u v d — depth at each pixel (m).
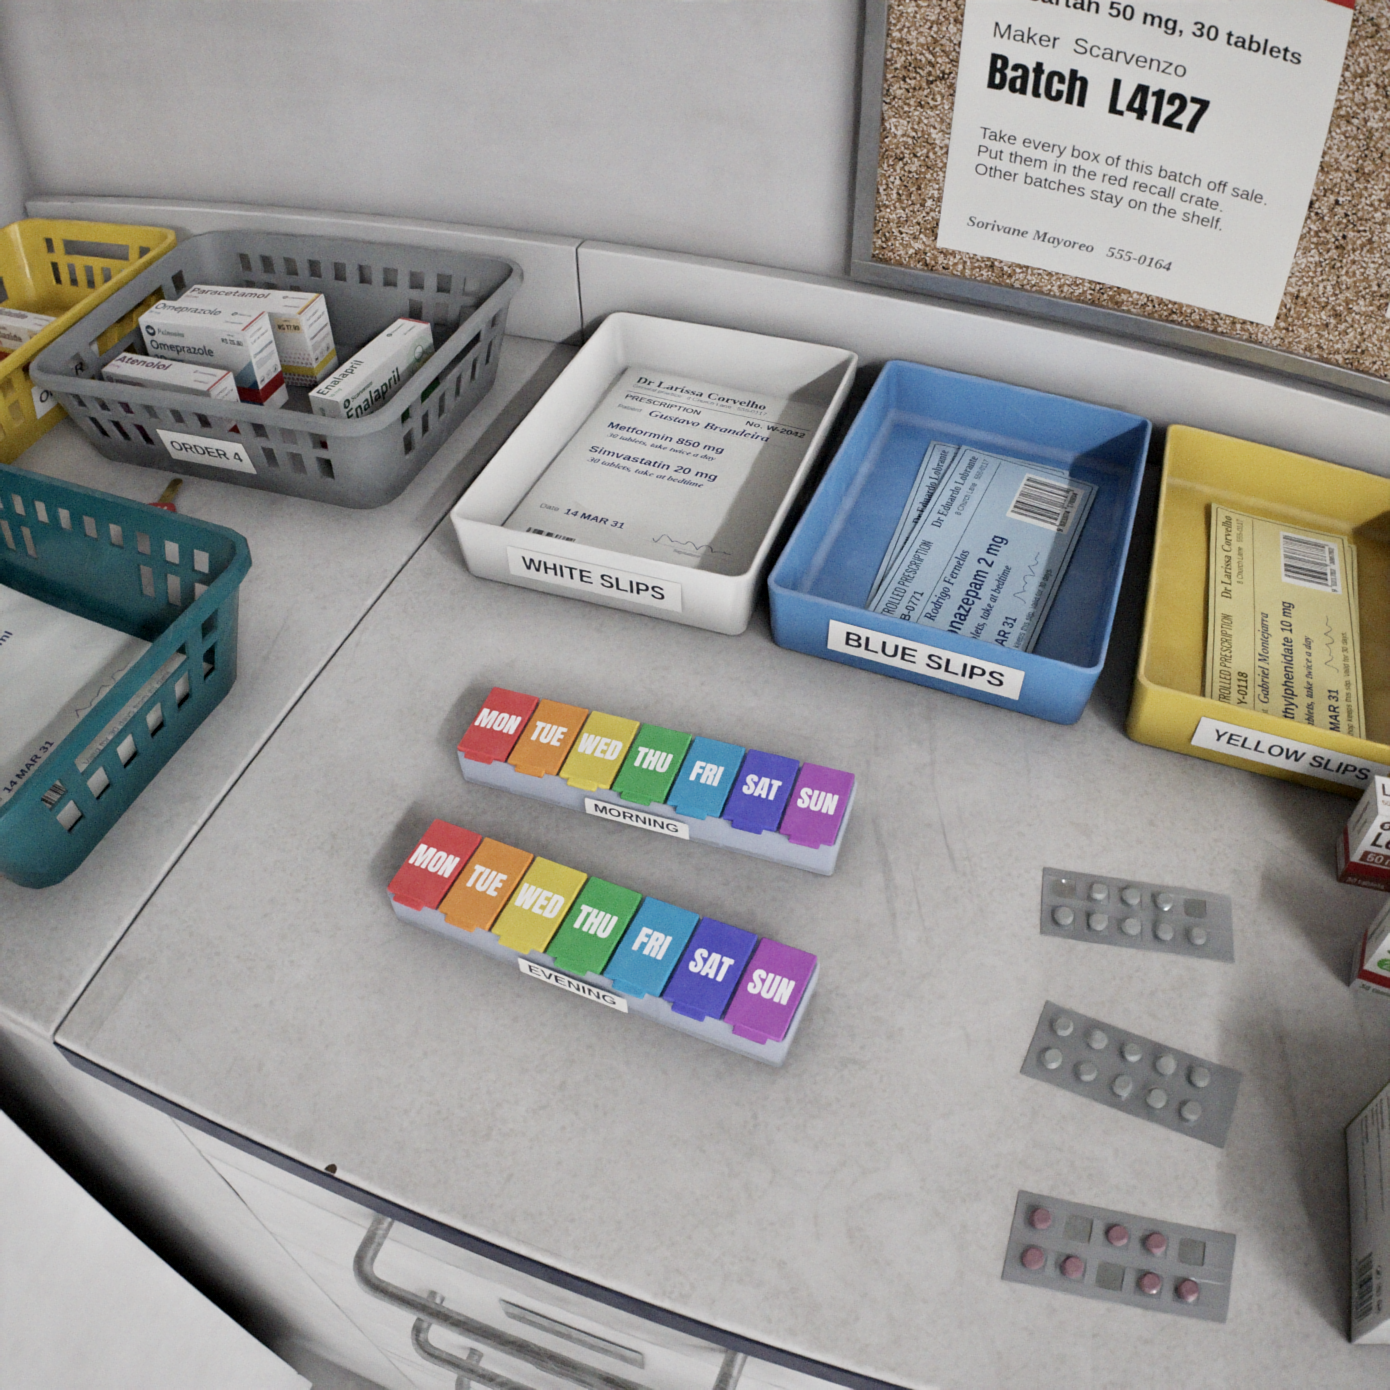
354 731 0.614
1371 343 0.648
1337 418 0.685
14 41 0.833
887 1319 0.414
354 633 0.663
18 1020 0.500
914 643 0.604
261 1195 0.645
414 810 0.579
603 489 0.734
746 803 0.547
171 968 0.518
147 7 0.779
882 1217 0.442
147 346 0.790
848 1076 0.483
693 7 0.669
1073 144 0.638
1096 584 0.676
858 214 0.717
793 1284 0.425
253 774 0.595
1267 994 0.500
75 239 0.899
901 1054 0.489
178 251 0.837
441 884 0.519
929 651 0.603
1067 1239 0.432
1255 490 0.723
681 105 0.720
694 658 0.645
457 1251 0.557
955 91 0.642
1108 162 0.638
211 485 0.761
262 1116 0.471
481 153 0.793
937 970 0.515
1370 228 0.600
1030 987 0.508
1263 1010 0.495
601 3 0.686
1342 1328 0.396
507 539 0.655
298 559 0.707
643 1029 0.499
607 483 0.738
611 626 0.663
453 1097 0.478
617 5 0.684
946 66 0.633
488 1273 0.568
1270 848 0.554
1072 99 0.619
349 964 0.521
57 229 0.901
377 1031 0.498
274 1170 0.582
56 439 0.809
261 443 0.709
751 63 0.684
